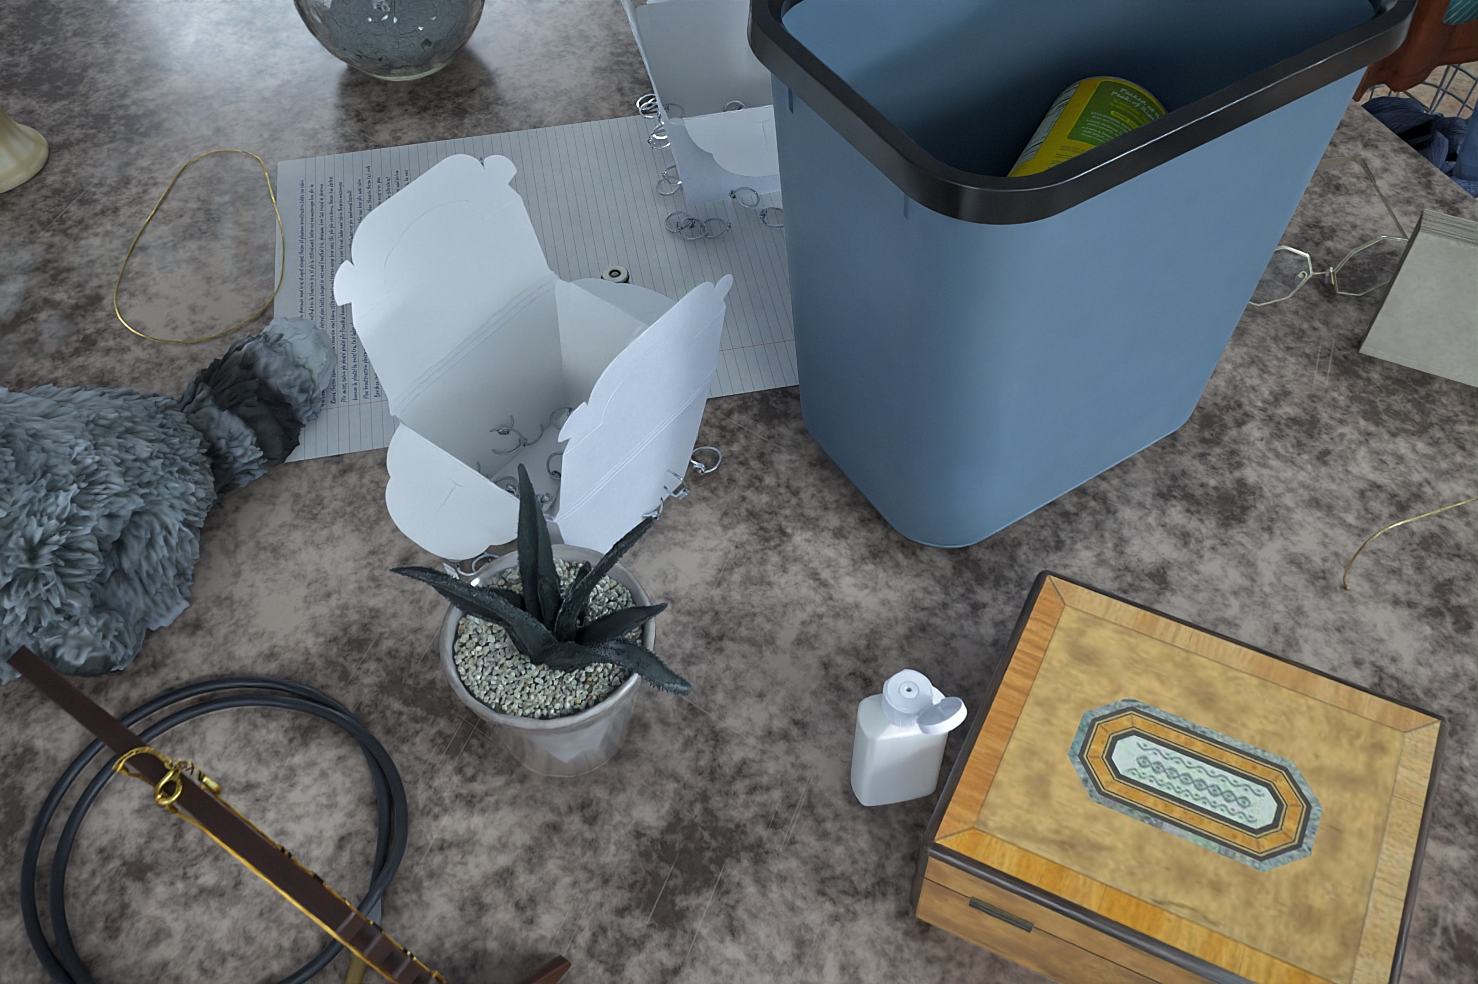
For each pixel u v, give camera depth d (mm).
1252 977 568
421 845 690
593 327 813
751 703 737
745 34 1012
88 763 720
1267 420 856
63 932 658
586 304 807
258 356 833
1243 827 608
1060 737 637
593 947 657
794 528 809
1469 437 846
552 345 832
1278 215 698
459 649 664
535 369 829
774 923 663
